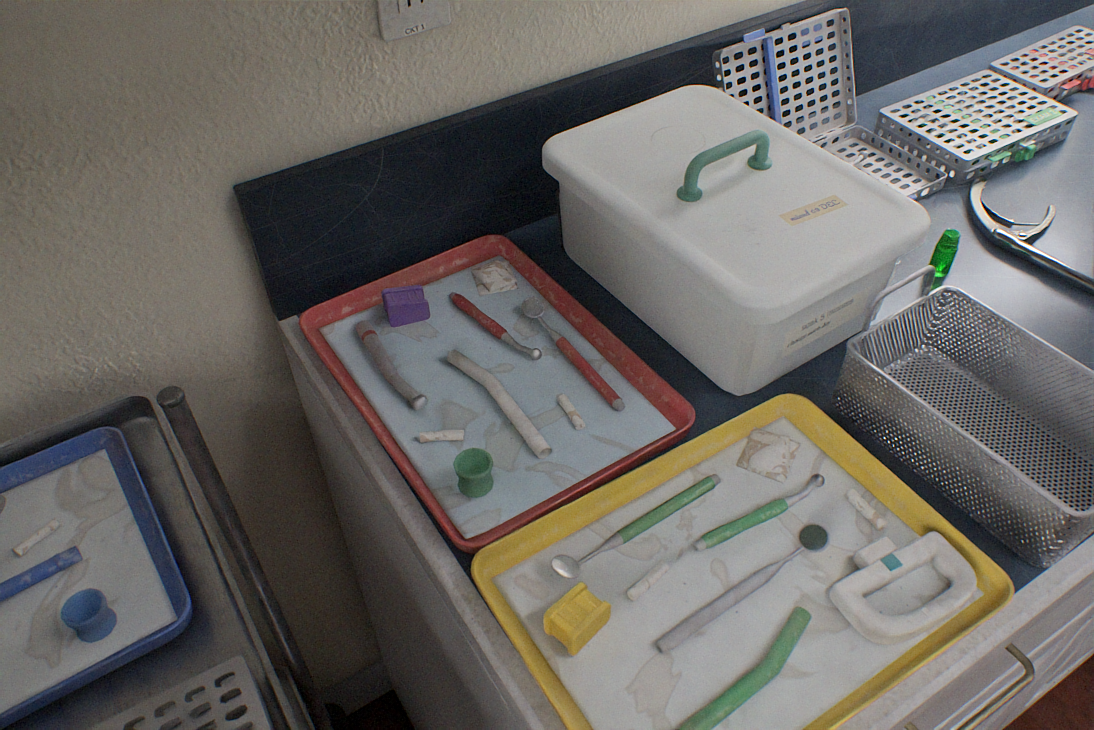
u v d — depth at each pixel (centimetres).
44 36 64.9
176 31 69.7
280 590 119.8
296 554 117.0
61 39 65.7
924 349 84.5
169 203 78.0
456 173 90.8
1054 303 89.4
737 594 65.0
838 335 83.9
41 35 64.8
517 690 61.9
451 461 75.9
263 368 95.0
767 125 89.8
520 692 61.7
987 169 105.8
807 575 67.2
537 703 61.1
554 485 73.8
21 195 70.8
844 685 61.0
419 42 81.8
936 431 70.0
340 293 92.0
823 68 108.1
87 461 81.0
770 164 84.4
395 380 81.2
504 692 64.0
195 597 71.3
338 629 133.2
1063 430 76.2
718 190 82.2
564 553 69.0
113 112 70.8
